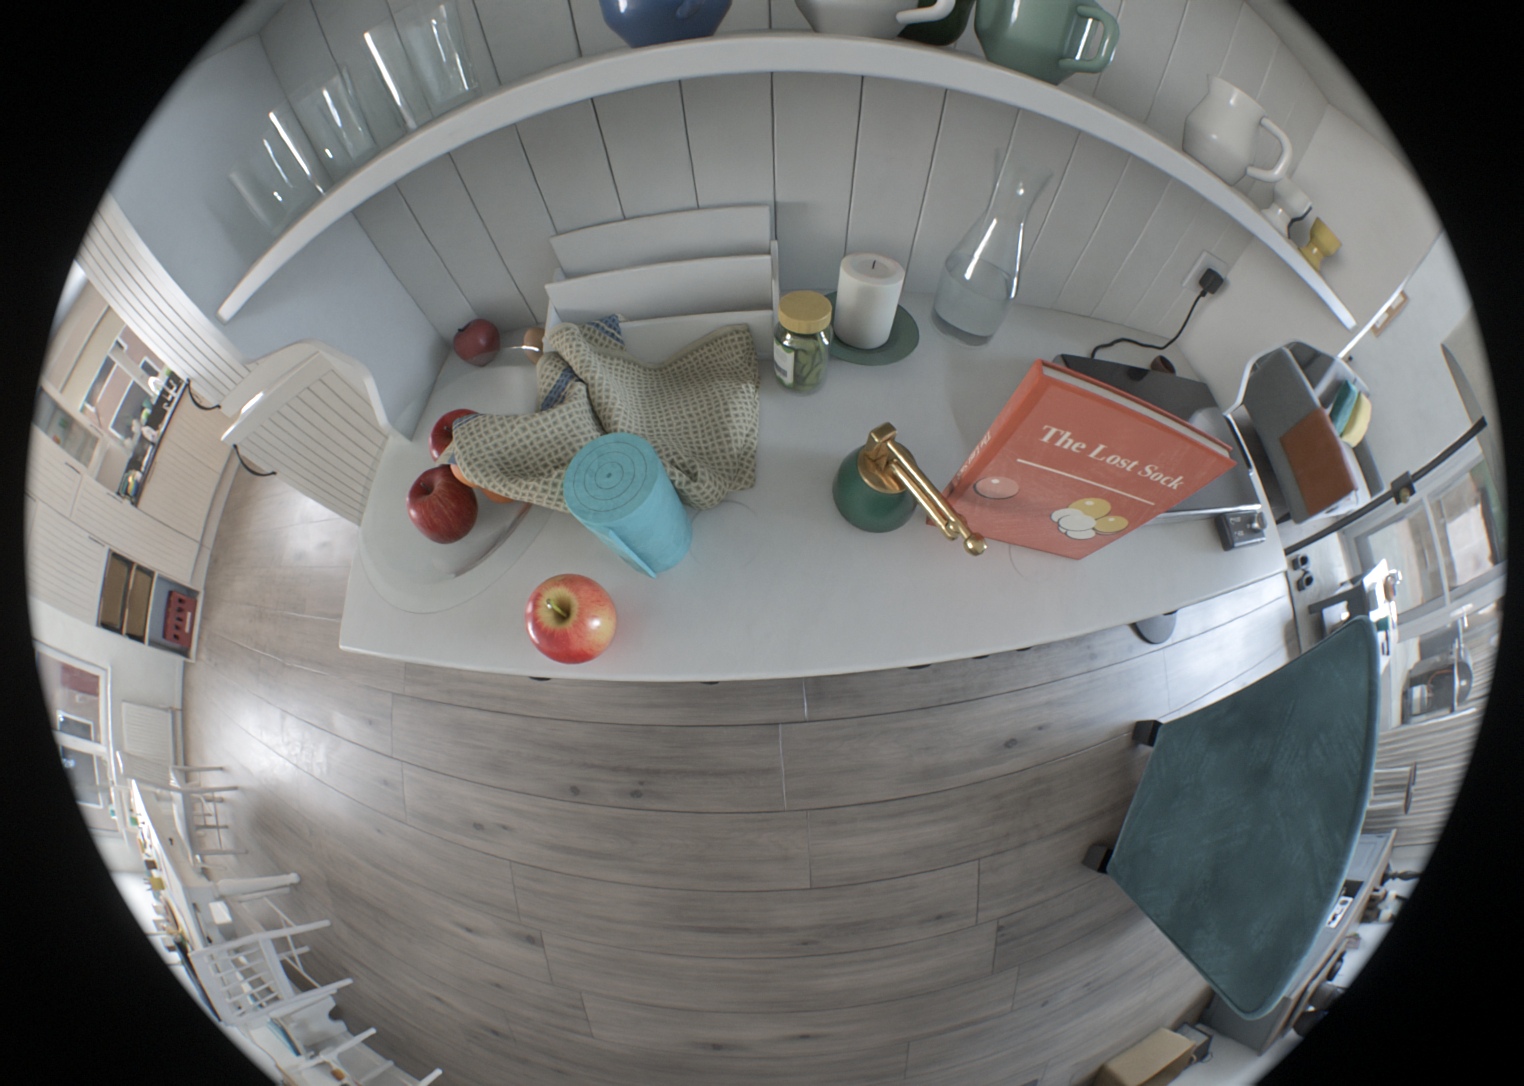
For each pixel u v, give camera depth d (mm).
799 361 382
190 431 979
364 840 784
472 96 186
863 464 328
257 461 533
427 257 347
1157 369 443
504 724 1006
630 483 264
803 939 766
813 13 115
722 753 985
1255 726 428
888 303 383
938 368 445
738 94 253
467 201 299
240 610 1116
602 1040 566
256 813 679
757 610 349
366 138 166
